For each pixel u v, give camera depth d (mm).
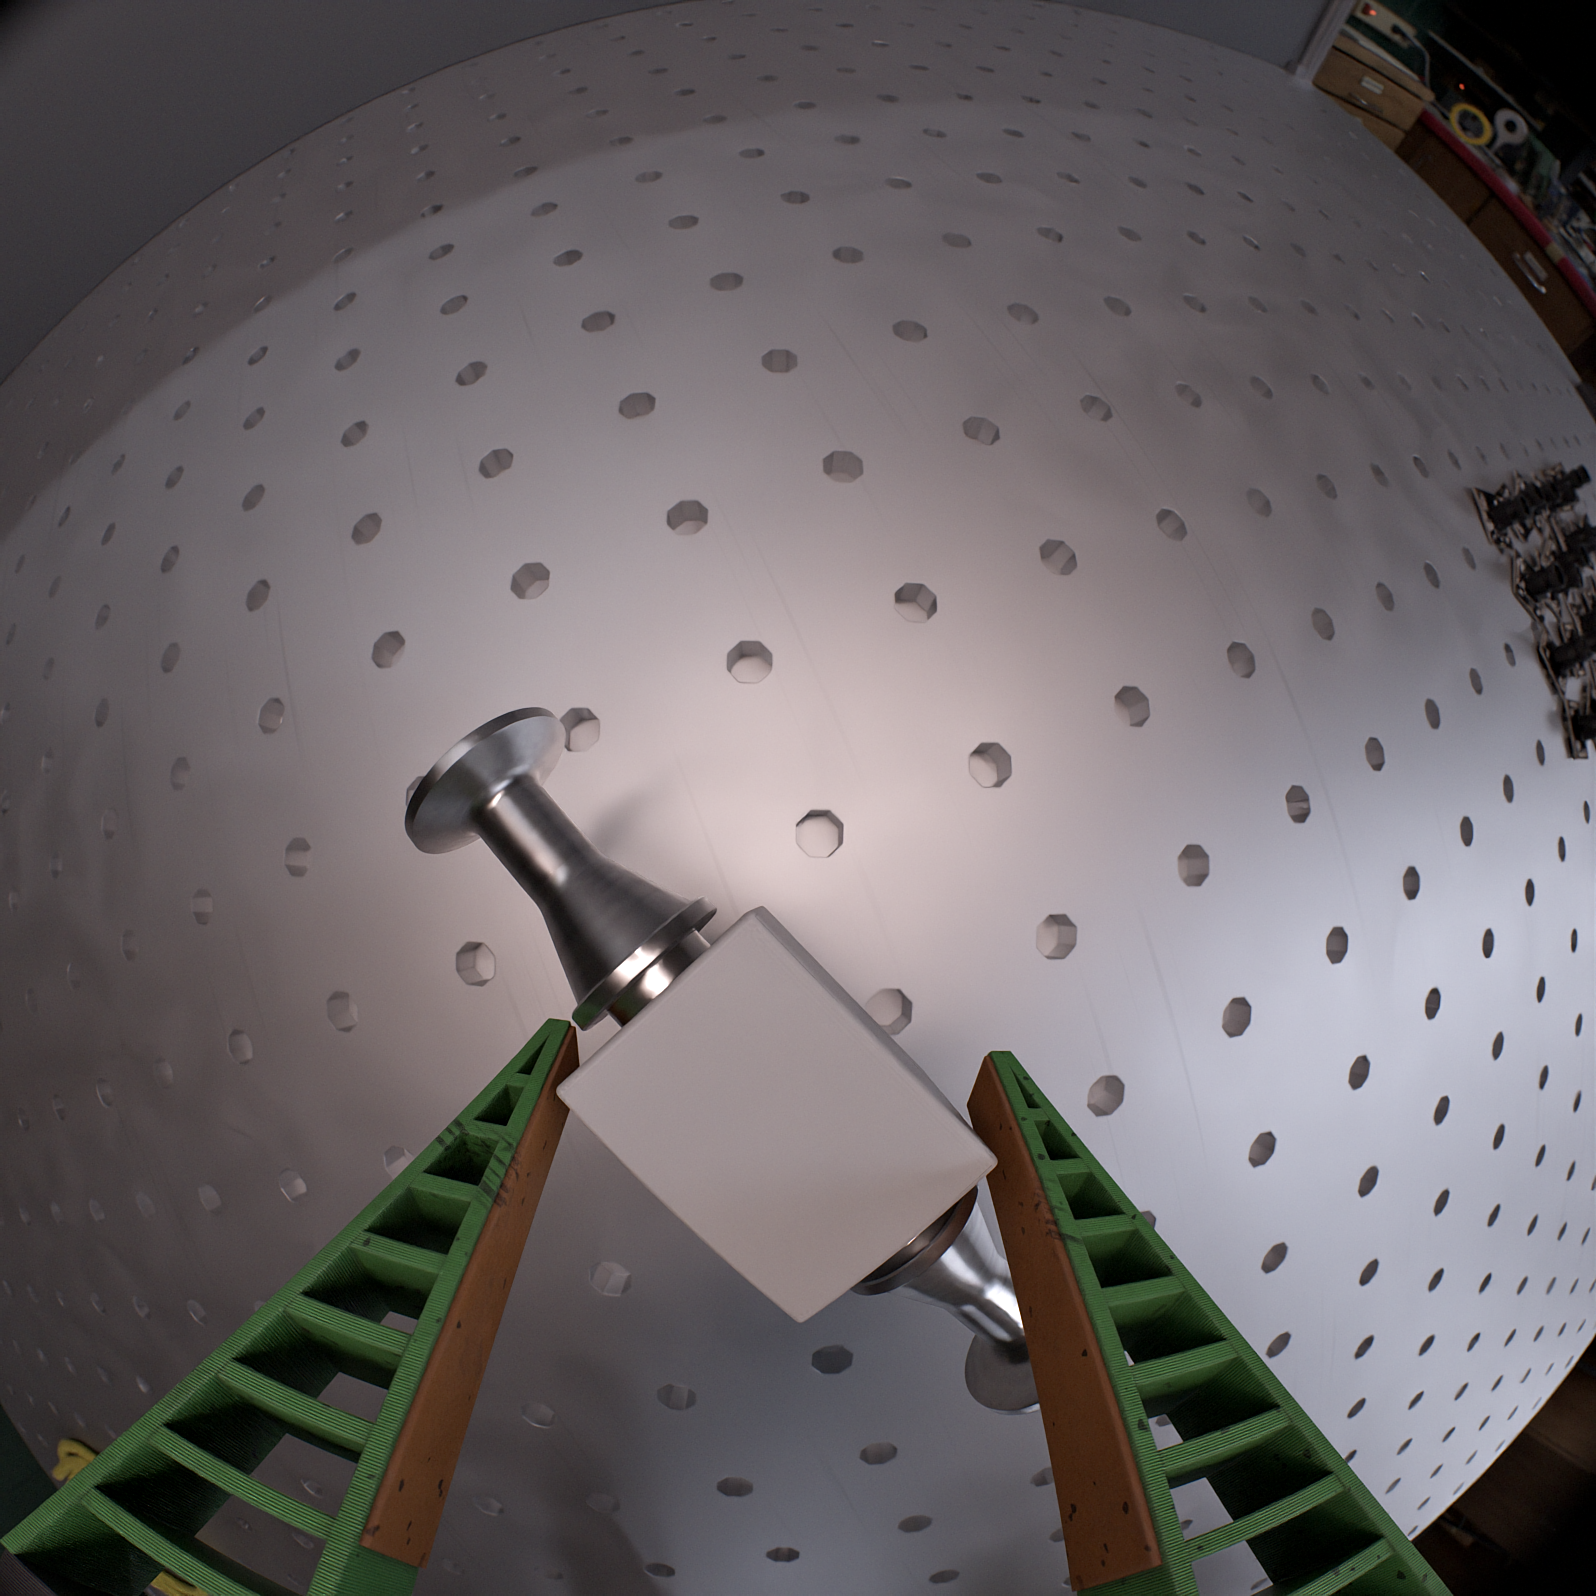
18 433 233
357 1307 59
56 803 189
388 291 206
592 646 178
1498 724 156
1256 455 174
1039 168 198
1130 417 178
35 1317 162
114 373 223
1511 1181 130
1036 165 198
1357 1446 119
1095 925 162
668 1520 145
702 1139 86
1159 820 164
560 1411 153
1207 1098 153
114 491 207
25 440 229
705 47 226
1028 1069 159
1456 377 175
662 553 180
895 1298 153
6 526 218
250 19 126
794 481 181
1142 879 162
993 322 185
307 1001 172
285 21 144
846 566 177
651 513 182
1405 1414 117
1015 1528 135
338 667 183
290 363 205
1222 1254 146
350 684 182
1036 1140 83
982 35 223
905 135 203
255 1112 169
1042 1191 75
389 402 196
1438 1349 121
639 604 179
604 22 242
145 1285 163
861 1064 85
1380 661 163
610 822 173
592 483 185
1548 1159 126
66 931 182
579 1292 158
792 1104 85
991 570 174
